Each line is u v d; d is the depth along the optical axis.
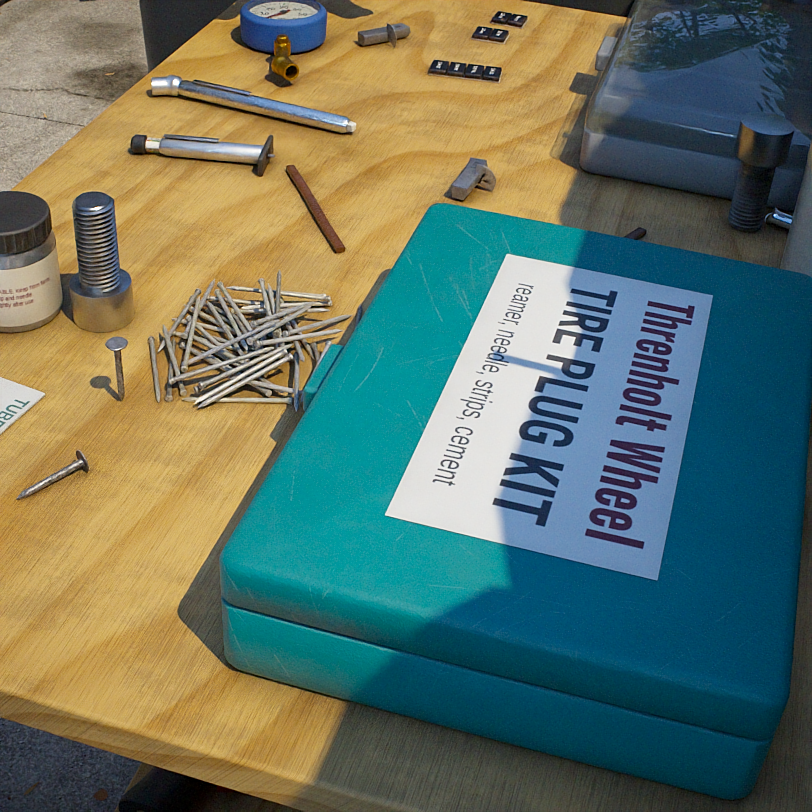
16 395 0.571
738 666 0.395
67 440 0.550
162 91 0.830
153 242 0.686
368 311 0.544
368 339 0.527
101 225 0.588
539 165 0.783
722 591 0.421
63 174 0.743
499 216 0.615
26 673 0.447
